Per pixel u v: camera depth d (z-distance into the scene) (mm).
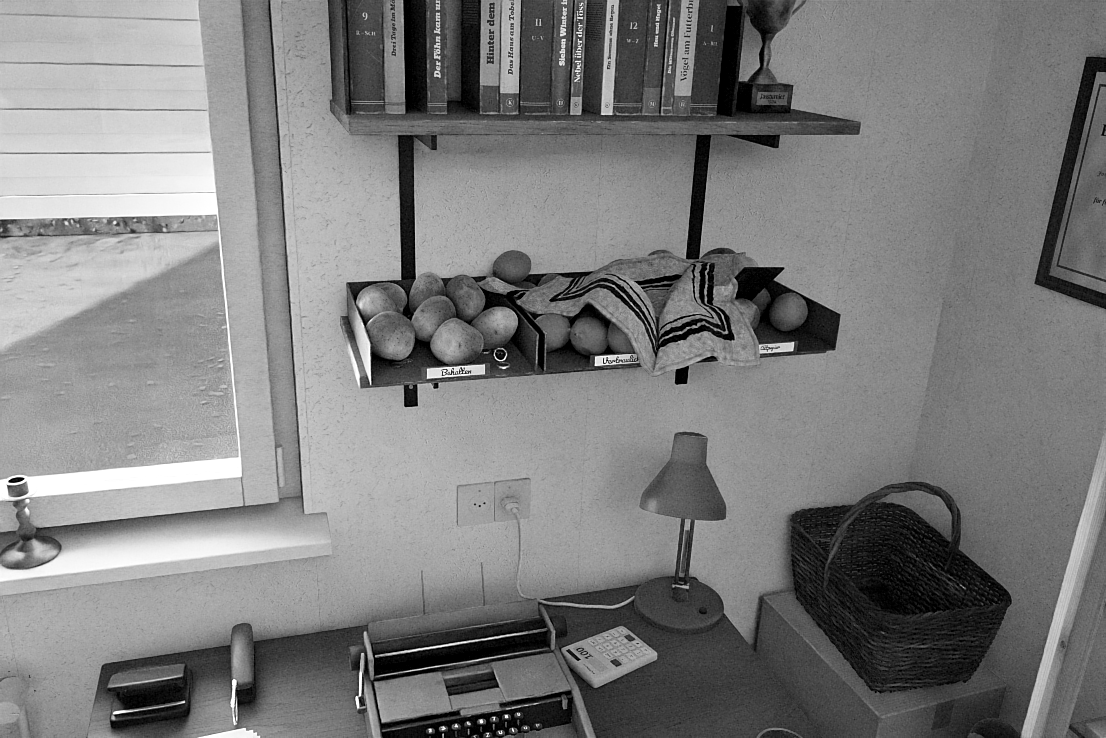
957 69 1799
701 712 1514
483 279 1650
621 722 1486
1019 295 1786
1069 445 1699
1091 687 1692
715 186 1737
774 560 2108
